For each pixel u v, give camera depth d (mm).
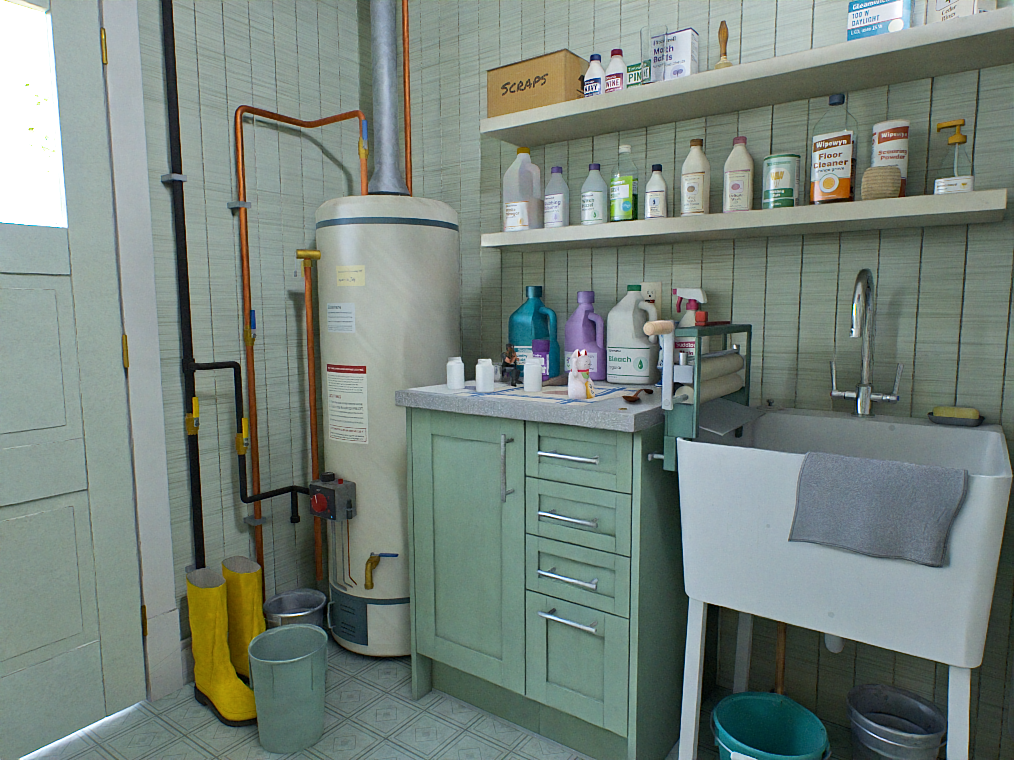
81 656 1755
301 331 2284
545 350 1974
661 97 1669
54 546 1690
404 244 1963
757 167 1777
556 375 2105
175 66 1819
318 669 1710
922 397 1606
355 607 2091
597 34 2007
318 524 2131
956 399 1567
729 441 1646
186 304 1883
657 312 1975
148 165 1835
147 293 1834
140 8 1792
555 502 1571
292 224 2227
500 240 1996
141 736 1757
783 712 1509
